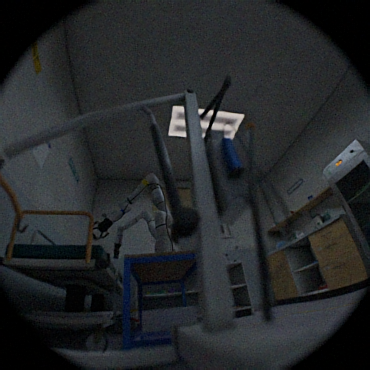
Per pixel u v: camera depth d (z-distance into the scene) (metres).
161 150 0.694
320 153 2.886
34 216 1.438
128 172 3.691
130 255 0.905
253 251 3.476
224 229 3.693
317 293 2.266
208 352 0.296
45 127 1.575
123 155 3.288
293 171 3.491
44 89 1.476
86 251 0.944
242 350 0.178
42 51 1.302
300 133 3.297
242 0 1.584
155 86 2.331
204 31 1.848
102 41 1.802
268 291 0.360
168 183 0.612
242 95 2.566
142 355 0.521
